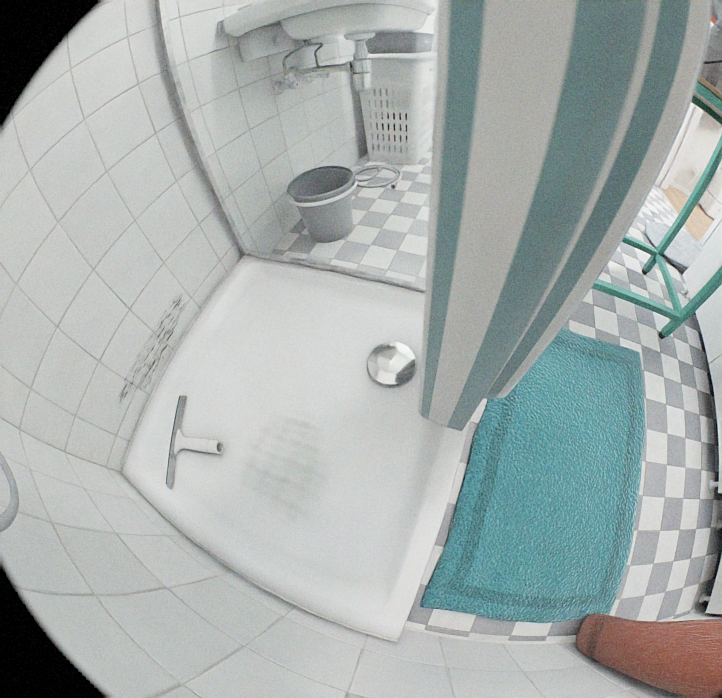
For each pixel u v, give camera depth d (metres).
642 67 0.068
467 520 0.541
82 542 0.132
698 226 1.328
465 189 0.138
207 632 0.170
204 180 0.553
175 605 0.182
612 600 0.399
